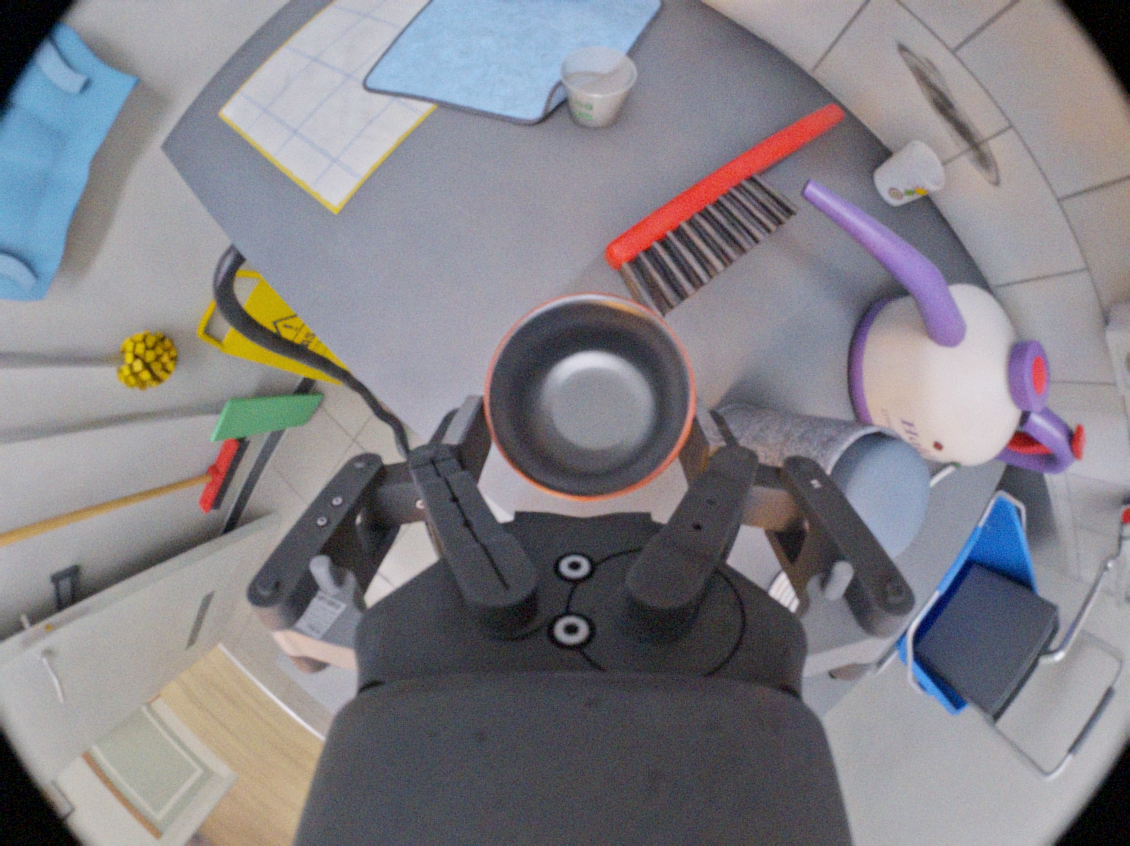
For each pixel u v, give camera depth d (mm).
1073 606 305
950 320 175
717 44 275
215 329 653
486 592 63
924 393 209
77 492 415
